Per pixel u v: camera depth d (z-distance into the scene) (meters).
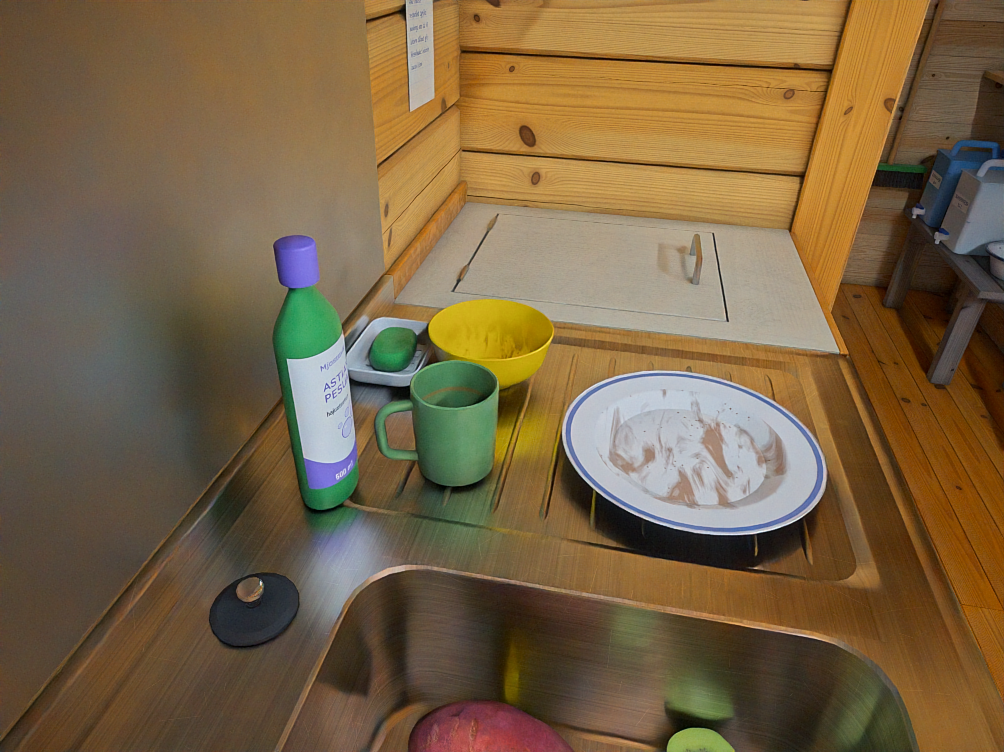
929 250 3.007
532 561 0.557
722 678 0.543
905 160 2.838
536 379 0.795
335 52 0.686
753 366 0.829
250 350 0.595
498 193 1.270
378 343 0.789
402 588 0.559
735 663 0.533
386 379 0.753
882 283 3.123
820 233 1.178
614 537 0.590
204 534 0.540
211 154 0.506
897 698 0.466
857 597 0.534
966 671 0.482
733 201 1.195
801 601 0.530
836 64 1.044
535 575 0.545
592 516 0.607
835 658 0.506
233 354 0.569
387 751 0.588
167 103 0.452
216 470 0.566
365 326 0.833
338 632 0.505
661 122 1.150
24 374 0.368
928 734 0.443
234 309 0.562
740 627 0.515
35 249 0.365
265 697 0.455
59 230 0.379
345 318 0.796
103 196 0.407
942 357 2.400
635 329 0.887
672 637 0.533
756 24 1.050
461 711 0.495
